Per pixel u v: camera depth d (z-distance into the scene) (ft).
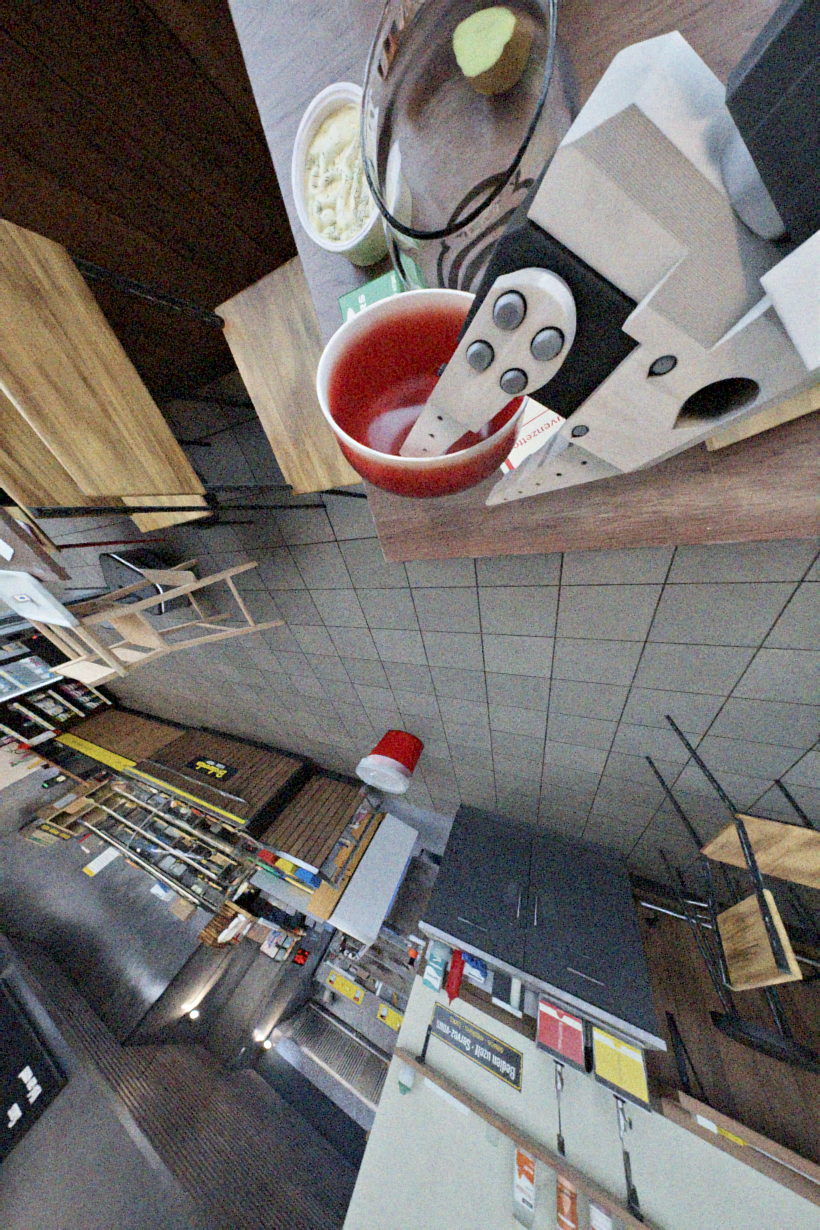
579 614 3.570
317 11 0.582
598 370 0.210
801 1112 4.319
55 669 3.932
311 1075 13.660
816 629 2.813
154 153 1.370
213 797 9.140
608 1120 4.440
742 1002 5.270
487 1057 5.063
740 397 0.209
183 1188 7.614
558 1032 4.814
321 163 0.632
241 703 9.562
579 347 0.200
